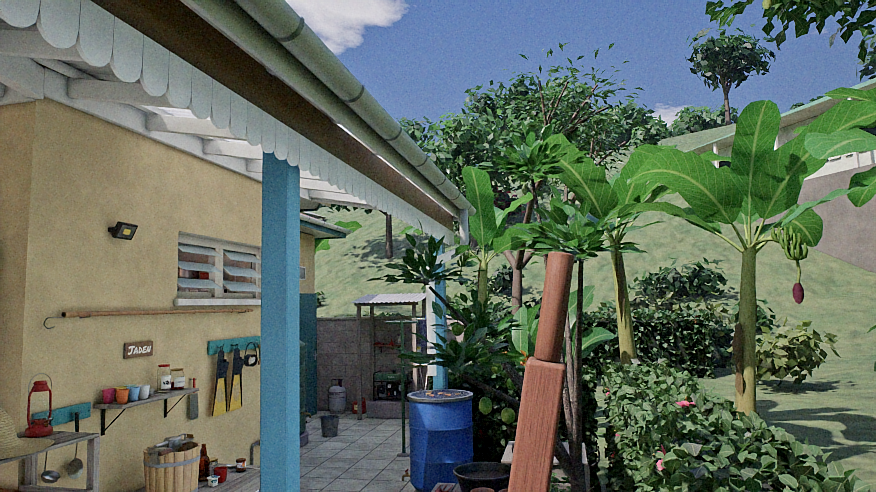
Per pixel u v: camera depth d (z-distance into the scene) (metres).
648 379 4.709
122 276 3.437
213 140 4.212
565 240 1.666
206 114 1.702
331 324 10.448
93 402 3.173
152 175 3.735
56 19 1.185
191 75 1.637
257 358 4.772
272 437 2.282
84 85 3.014
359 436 8.227
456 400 4.781
